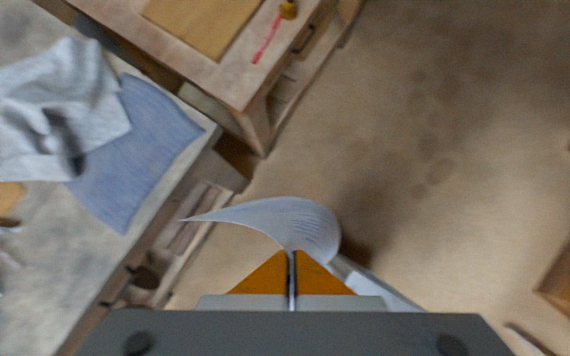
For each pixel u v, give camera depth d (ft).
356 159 4.379
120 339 0.202
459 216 4.221
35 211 1.518
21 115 1.396
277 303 0.277
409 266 4.113
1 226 1.451
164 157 1.554
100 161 1.555
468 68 4.604
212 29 1.797
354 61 4.647
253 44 1.842
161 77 3.392
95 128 1.572
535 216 4.209
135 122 1.589
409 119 4.475
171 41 1.852
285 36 1.849
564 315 3.982
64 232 1.498
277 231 0.488
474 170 4.331
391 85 4.571
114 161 1.554
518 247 4.139
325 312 0.225
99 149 1.566
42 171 1.460
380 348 0.192
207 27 1.800
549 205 4.233
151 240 2.065
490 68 4.600
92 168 1.549
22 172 1.520
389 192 4.291
